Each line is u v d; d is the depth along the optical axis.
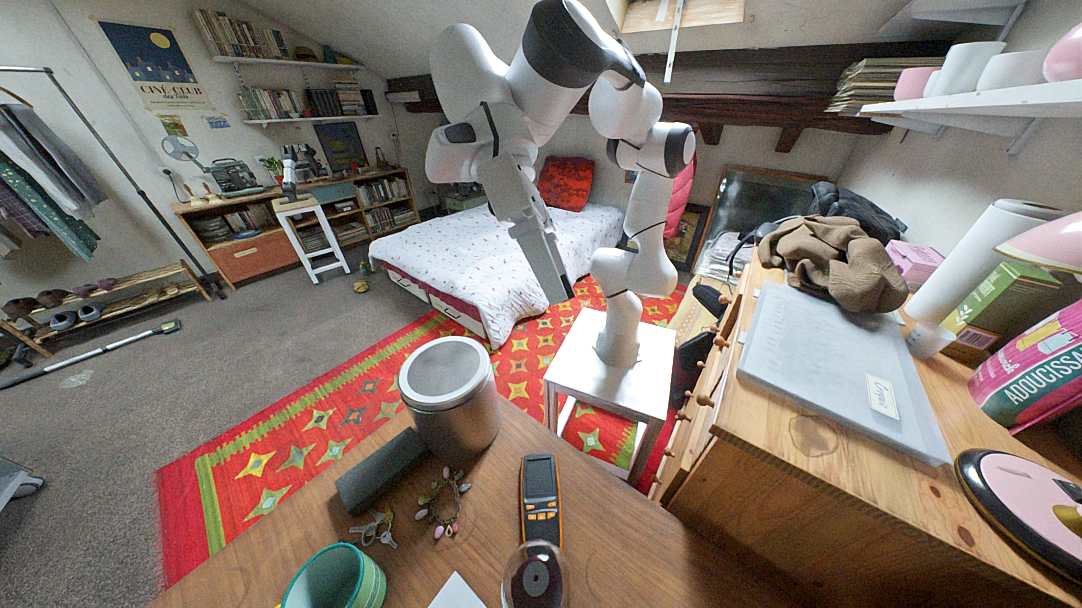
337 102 2.593
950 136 0.783
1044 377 0.299
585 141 2.810
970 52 0.473
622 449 1.270
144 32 1.745
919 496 0.271
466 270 1.788
